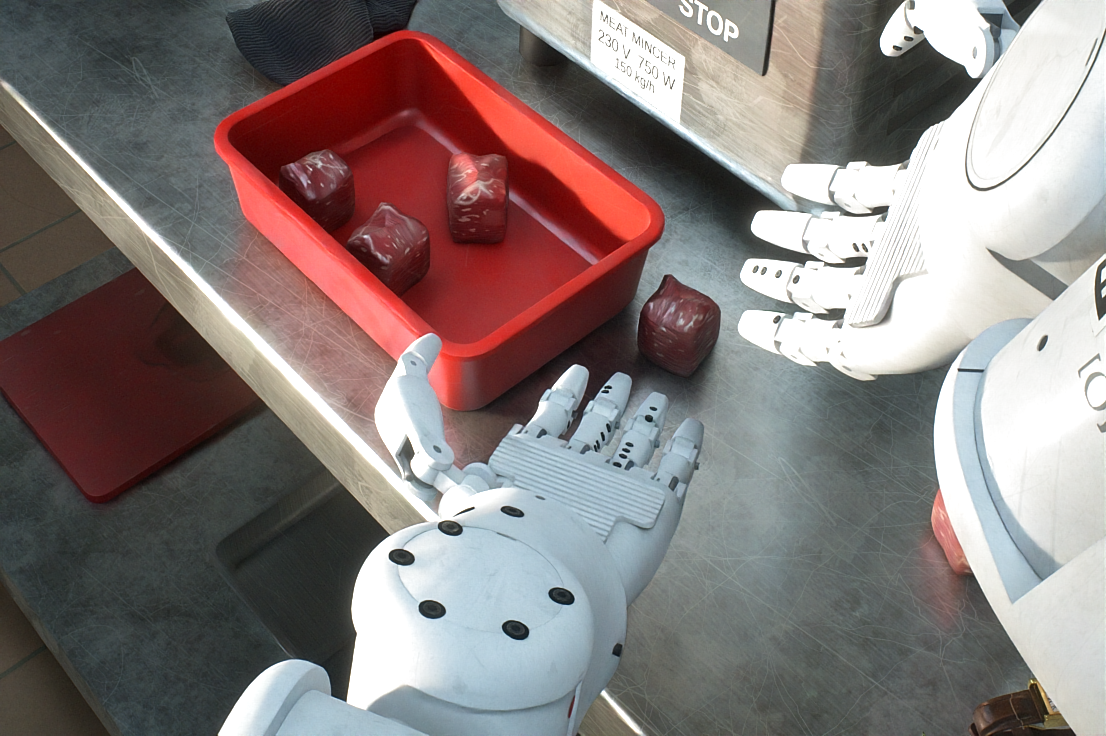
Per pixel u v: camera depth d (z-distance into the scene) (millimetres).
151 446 1718
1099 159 382
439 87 983
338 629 1563
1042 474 366
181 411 1756
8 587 1623
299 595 1591
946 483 385
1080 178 385
